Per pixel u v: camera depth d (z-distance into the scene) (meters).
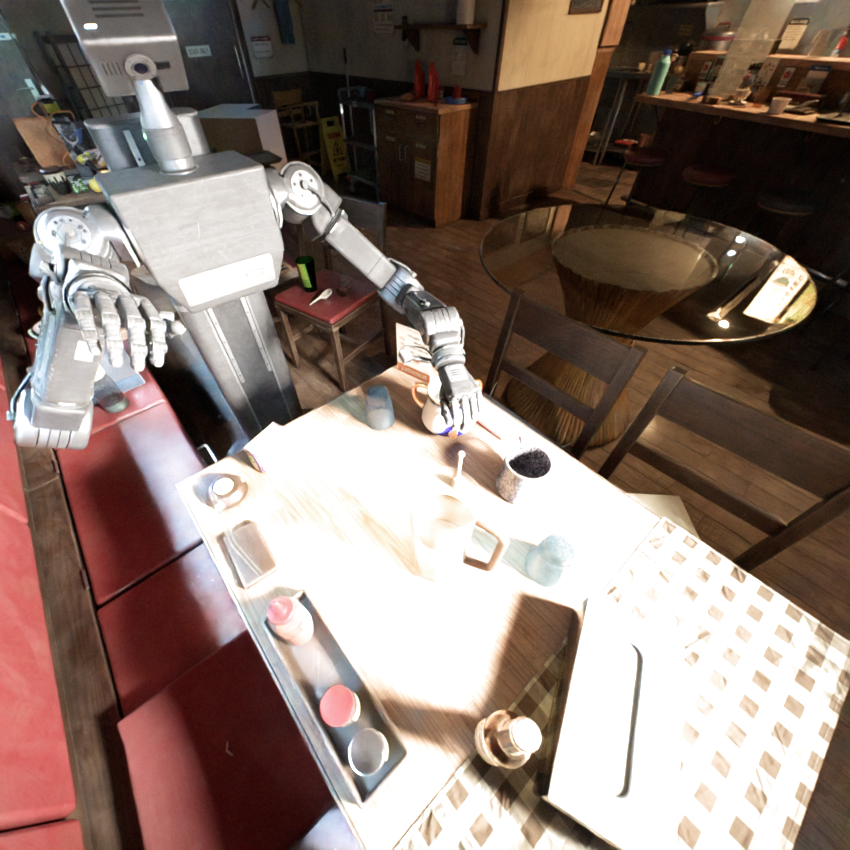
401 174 3.422
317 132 4.738
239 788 0.630
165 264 0.681
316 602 0.617
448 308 0.692
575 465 0.786
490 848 0.430
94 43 0.476
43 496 1.095
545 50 2.939
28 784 0.548
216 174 0.649
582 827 0.438
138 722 0.693
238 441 1.454
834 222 2.252
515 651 0.562
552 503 0.728
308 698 0.522
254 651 0.765
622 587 0.618
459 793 0.461
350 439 0.851
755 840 0.429
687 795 0.455
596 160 4.654
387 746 0.474
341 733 0.499
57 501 1.083
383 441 0.844
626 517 0.704
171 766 0.651
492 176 3.344
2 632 0.668
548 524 0.699
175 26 3.507
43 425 0.561
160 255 0.668
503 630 0.582
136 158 0.703
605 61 3.366
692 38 3.914
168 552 0.966
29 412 0.558
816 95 2.136
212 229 0.693
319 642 0.572
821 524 0.751
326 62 4.045
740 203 2.641
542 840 0.433
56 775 0.598
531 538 0.681
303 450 0.833
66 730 0.719
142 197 0.607
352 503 0.739
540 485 0.678
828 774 0.968
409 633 0.582
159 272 0.683
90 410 0.615
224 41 3.774
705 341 0.965
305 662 0.555
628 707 0.463
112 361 0.339
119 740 0.718
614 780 0.420
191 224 0.668
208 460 1.710
